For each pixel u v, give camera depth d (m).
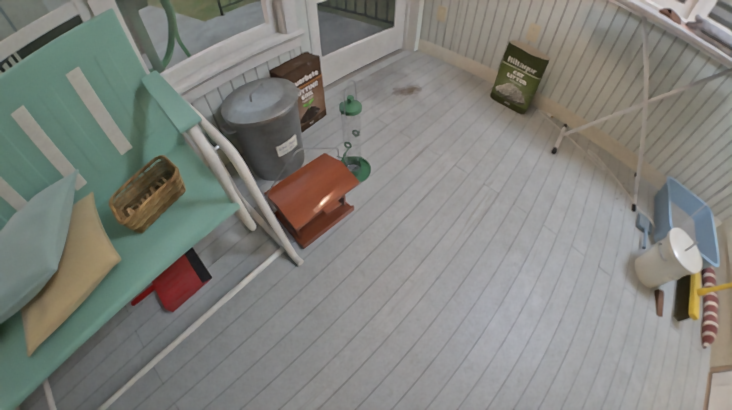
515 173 1.233
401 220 1.096
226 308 0.892
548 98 1.471
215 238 1.055
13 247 0.336
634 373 0.662
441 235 1.053
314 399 0.727
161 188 0.598
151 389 0.699
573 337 0.784
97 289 0.511
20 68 0.381
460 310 0.882
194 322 0.811
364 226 1.083
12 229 0.359
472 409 0.689
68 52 0.459
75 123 0.547
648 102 0.885
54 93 0.472
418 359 0.795
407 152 1.311
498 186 1.188
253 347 0.817
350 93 1.605
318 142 1.359
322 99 1.376
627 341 0.737
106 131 0.627
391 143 1.347
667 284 0.842
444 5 1.560
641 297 0.829
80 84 0.517
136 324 0.830
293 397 0.729
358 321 0.874
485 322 0.852
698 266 0.638
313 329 0.859
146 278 0.535
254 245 1.038
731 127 0.692
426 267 0.980
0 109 0.375
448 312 0.881
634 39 0.885
